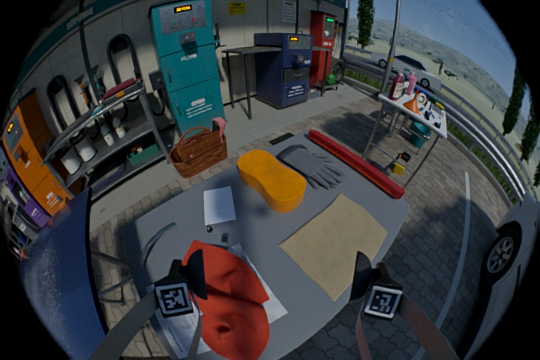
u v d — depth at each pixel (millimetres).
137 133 1180
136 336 457
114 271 741
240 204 482
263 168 491
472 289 415
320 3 1799
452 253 753
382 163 1501
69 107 779
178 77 1276
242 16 1499
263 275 347
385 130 1962
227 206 475
